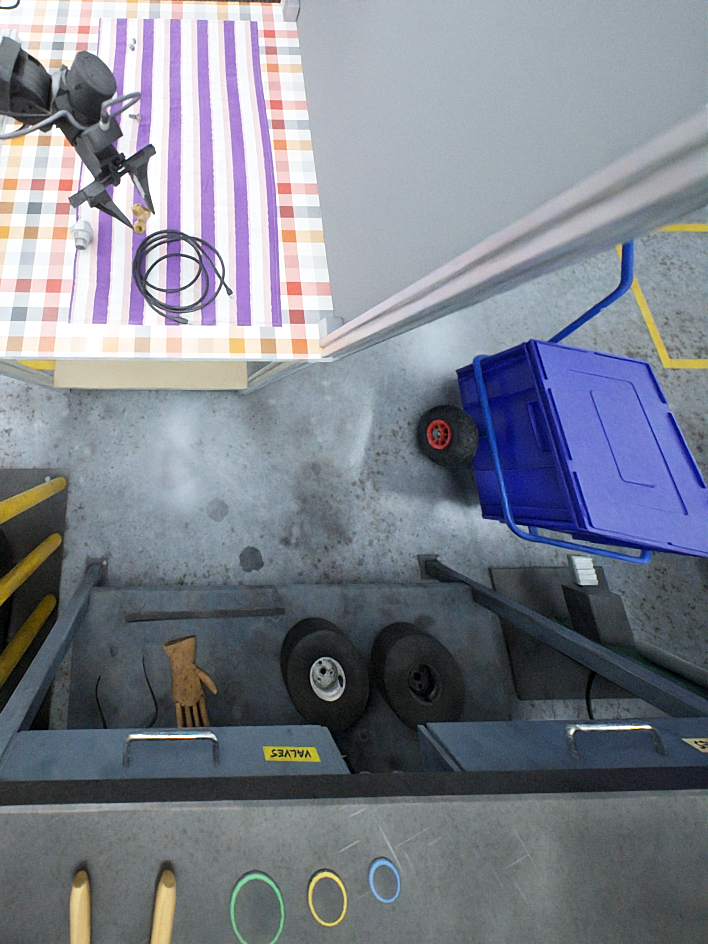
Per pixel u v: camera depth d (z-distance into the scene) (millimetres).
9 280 694
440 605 1091
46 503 1349
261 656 1046
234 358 662
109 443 1422
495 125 340
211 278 702
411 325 444
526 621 932
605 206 223
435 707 957
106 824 436
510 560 1325
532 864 432
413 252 456
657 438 989
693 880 431
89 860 427
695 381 1538
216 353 658
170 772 509
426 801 448
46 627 1235
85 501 1359
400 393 1500
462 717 1013
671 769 485
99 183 498
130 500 1363
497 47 339
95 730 580
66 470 1384
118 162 527
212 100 836
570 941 414
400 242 483
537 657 1229
